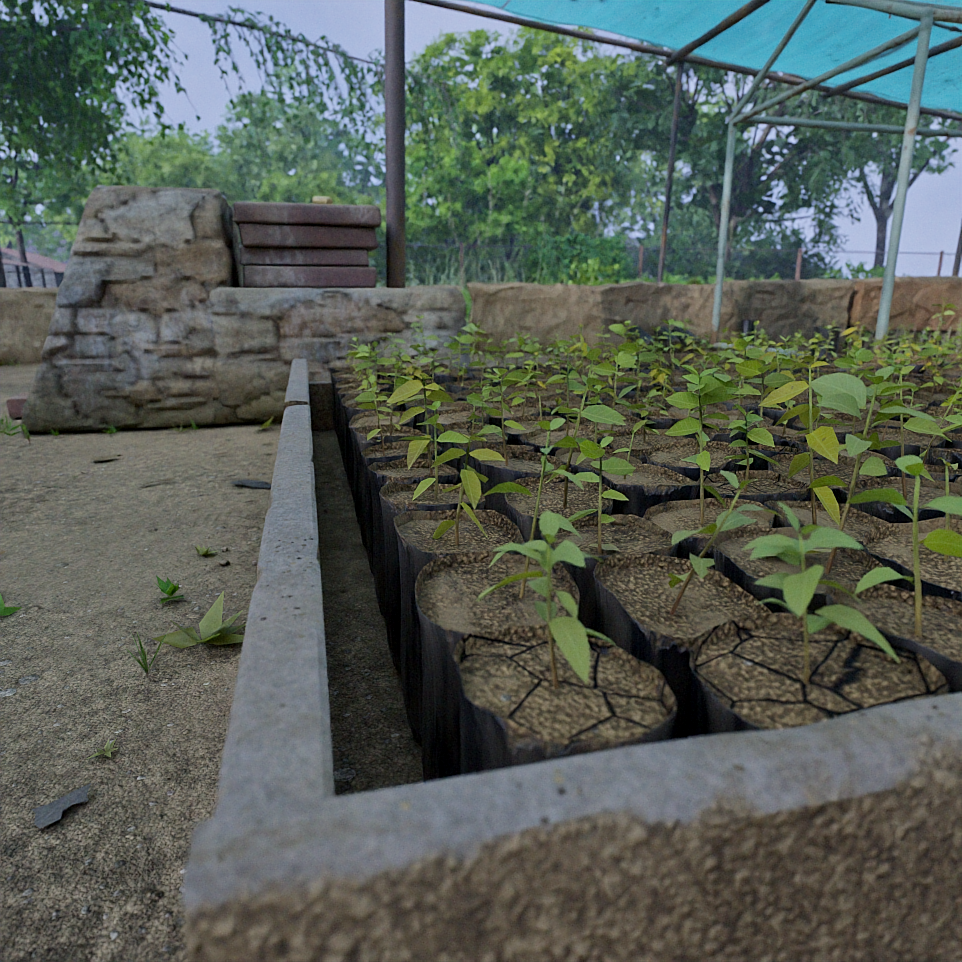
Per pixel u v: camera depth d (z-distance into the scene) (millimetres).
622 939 253
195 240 2201
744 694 379
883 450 1015
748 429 1169
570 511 738
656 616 494
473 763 353
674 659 458
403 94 2508
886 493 430
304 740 287
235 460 1824
